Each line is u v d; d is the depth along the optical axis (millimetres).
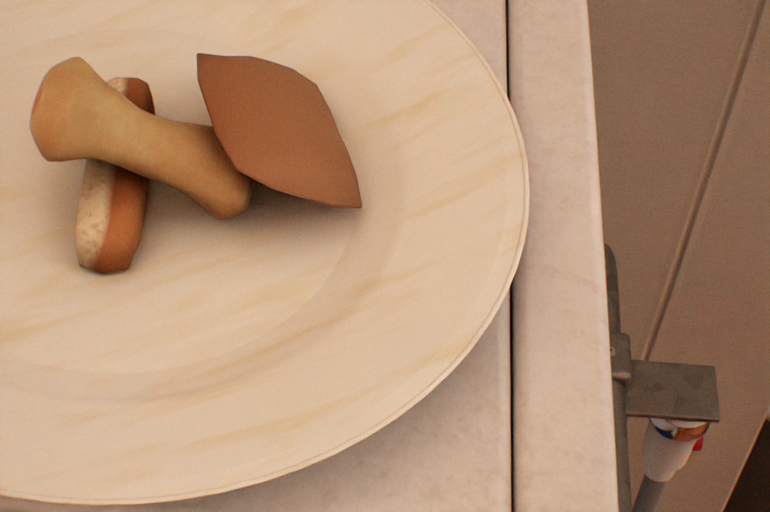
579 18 462
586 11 466
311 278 381
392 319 365
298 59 426
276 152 375
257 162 372
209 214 391
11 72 417
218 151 381
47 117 362
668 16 1031
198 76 392
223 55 428
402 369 353
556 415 371
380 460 359
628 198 1161
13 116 407
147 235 385
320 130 390
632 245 1199
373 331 363
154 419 344
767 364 1301
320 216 394
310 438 339
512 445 369
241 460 334
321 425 342
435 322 363
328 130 394
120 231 371
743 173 1136
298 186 376
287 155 377
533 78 444
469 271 373
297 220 392
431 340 359
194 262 381
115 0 434
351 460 358
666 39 1046
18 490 324
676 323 1266
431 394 372
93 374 357
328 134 392
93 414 344
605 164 1135
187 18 434
